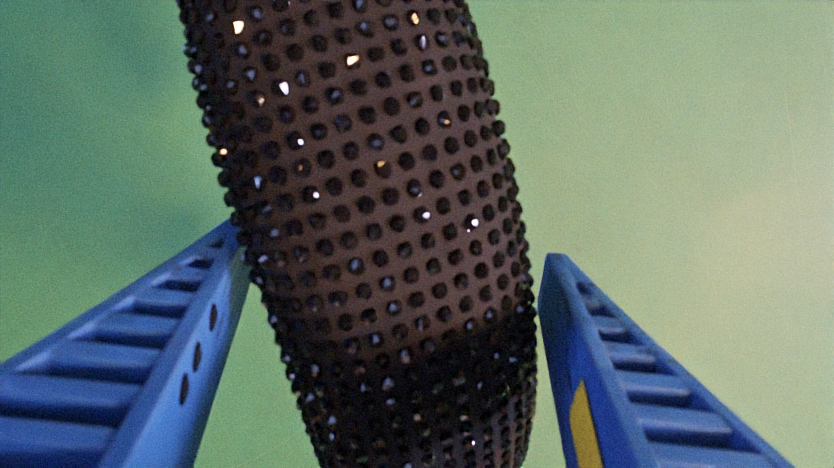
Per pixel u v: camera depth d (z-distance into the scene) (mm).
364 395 125
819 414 469
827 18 451
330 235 116
